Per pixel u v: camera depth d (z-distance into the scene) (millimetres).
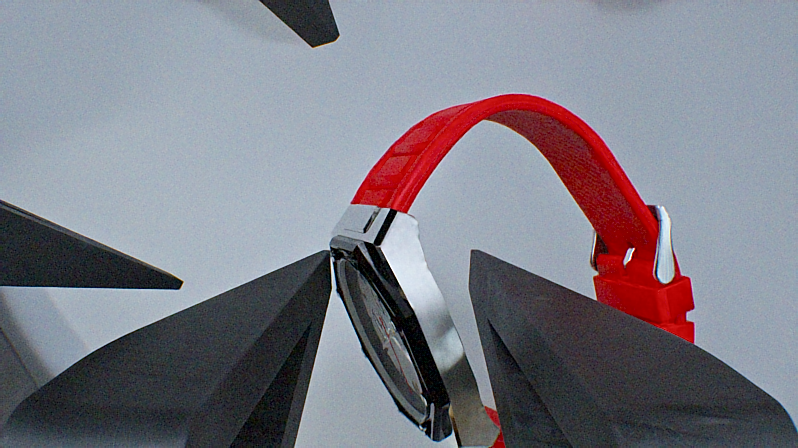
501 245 400
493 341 126
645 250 158
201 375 82
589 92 420
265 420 114
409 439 378
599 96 418
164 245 415
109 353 87
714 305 383
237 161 425
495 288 122
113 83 445
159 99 440
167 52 448
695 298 385
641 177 404
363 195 149
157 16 455
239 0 453
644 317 157
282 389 119
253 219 415
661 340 92
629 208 151
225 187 422
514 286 117
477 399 128
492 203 407
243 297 111
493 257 136
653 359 86
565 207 403
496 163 413
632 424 72
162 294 408
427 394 125
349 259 131
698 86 415
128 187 426
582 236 398
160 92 441
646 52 423
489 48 432
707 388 77
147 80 444
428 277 124
